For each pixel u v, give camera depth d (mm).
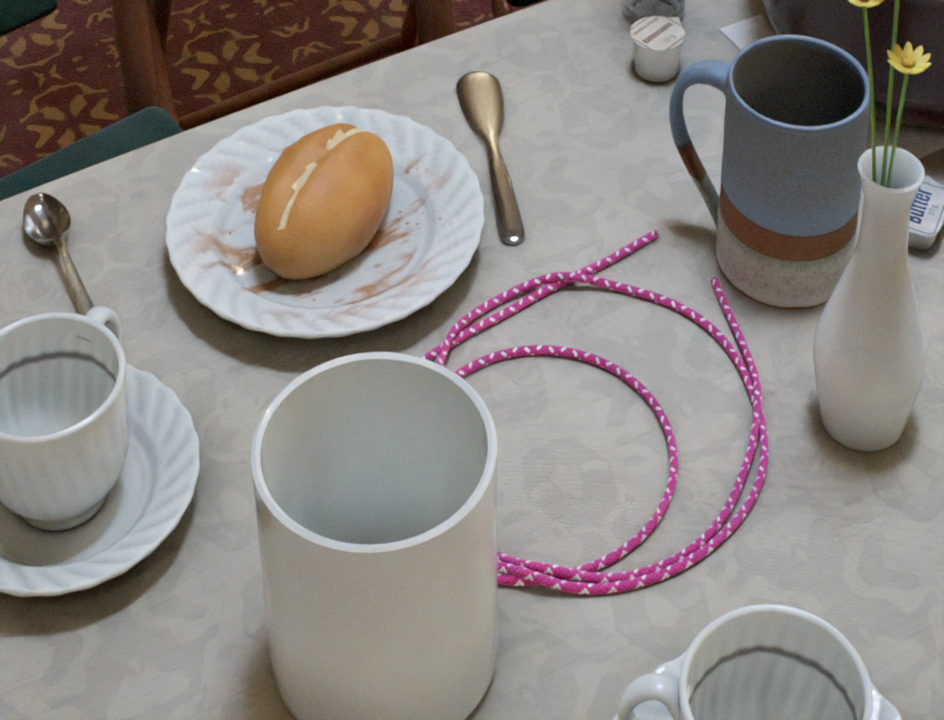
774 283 1055
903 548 934
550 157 1164
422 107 1202
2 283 1088
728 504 951
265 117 1198
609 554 929
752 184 1032
